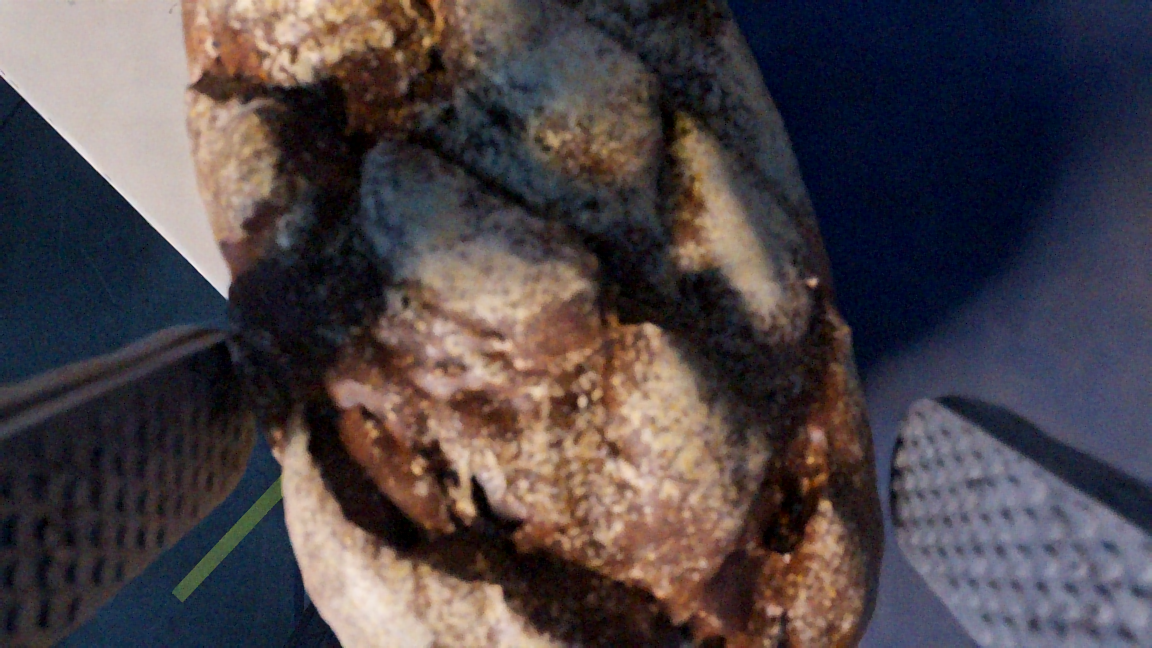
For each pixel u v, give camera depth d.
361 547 0.094
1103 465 0.084
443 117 0.105
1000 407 0.107
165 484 0.097
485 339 0.096
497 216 0.096
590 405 0.100
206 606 1.240
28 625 0.072
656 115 0.105
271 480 1.212
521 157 0.103
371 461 0.099
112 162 0.244
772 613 0.108
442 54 0.105
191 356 0.101
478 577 0.095
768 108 0.119
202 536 1.232
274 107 0.099
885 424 0.222
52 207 1.218
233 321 0.110
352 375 0.101
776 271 0.108
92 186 1.208
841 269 0.221
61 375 0.084
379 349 0.101
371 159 0.096
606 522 0.099
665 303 0.105
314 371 0.104
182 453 0.099
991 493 0.092
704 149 0.107
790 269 0.110
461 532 0.098
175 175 0.242
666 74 0.114
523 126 0.102
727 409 0.099
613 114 0.101
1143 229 0.211
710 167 0.107
